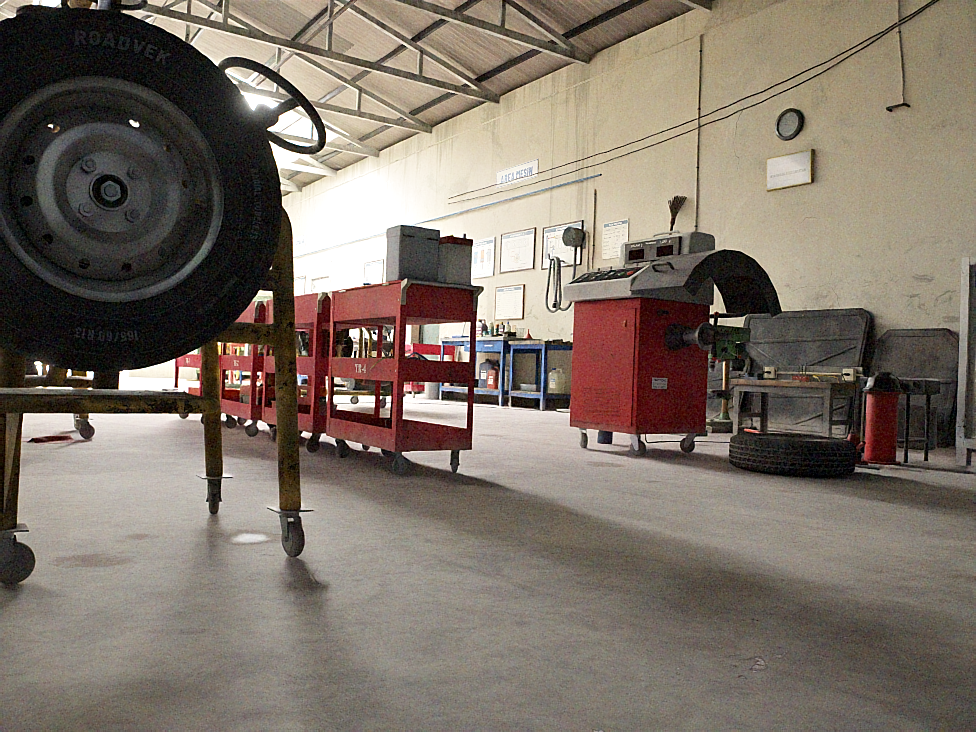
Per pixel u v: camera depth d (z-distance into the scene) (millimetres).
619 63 8922
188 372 17183
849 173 6550
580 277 4635
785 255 7051
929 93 5995
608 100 9057
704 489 3075
